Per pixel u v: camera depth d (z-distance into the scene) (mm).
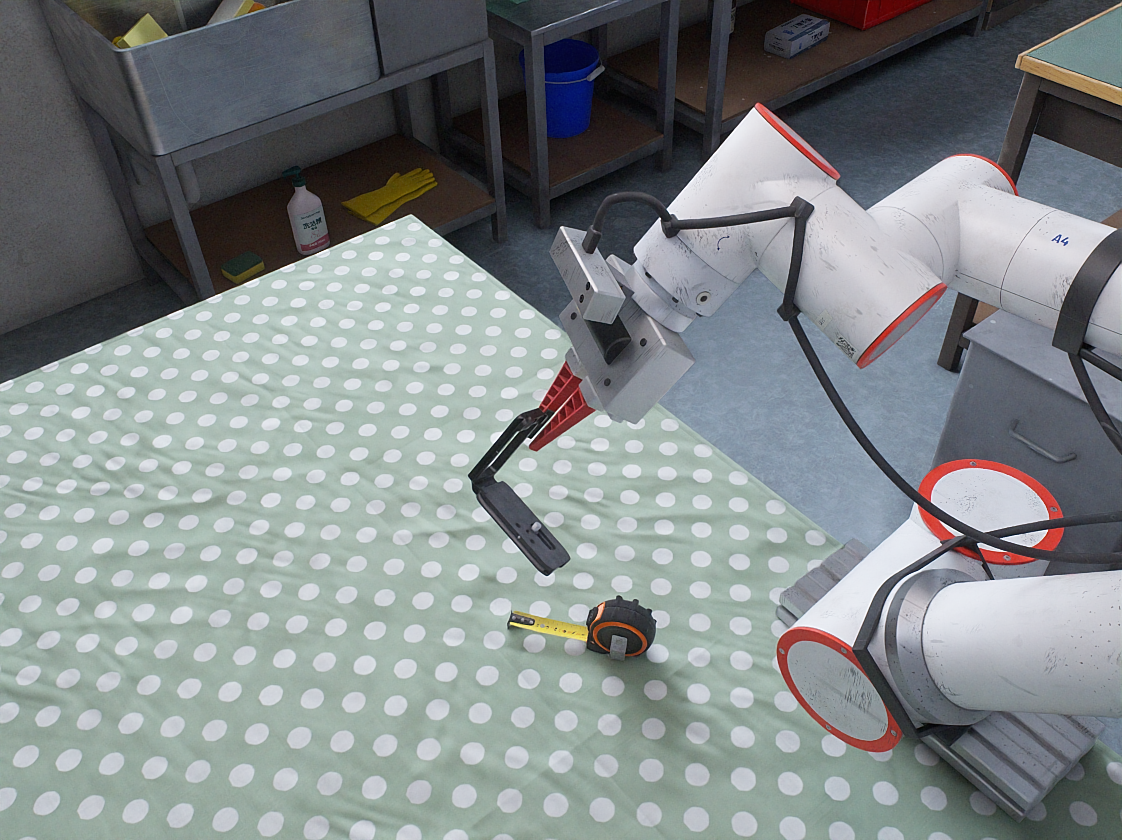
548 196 3097
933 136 3502
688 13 3869
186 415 1362
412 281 1570
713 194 722
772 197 704
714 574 1147
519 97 3496
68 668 1081
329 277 1583
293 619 1118
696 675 1053
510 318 1496
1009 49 3969
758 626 1095
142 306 2918
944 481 892
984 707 725
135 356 1455
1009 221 705
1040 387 1893
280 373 1419
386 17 2474
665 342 739
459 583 1147
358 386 1395
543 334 1467
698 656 1070
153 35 2536
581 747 998
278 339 1474
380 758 996
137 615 1128
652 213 3203
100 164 2763
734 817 944
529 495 1241
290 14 2297
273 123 2415
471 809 956
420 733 1014
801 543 1176
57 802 974
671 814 948
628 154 3226
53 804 973
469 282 1564
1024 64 2084
